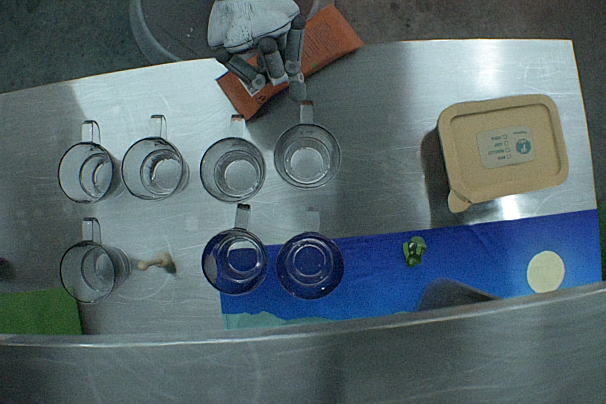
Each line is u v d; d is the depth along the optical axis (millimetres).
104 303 700
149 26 1341
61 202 705
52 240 703
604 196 1590
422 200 707
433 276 702
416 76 713
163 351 312
